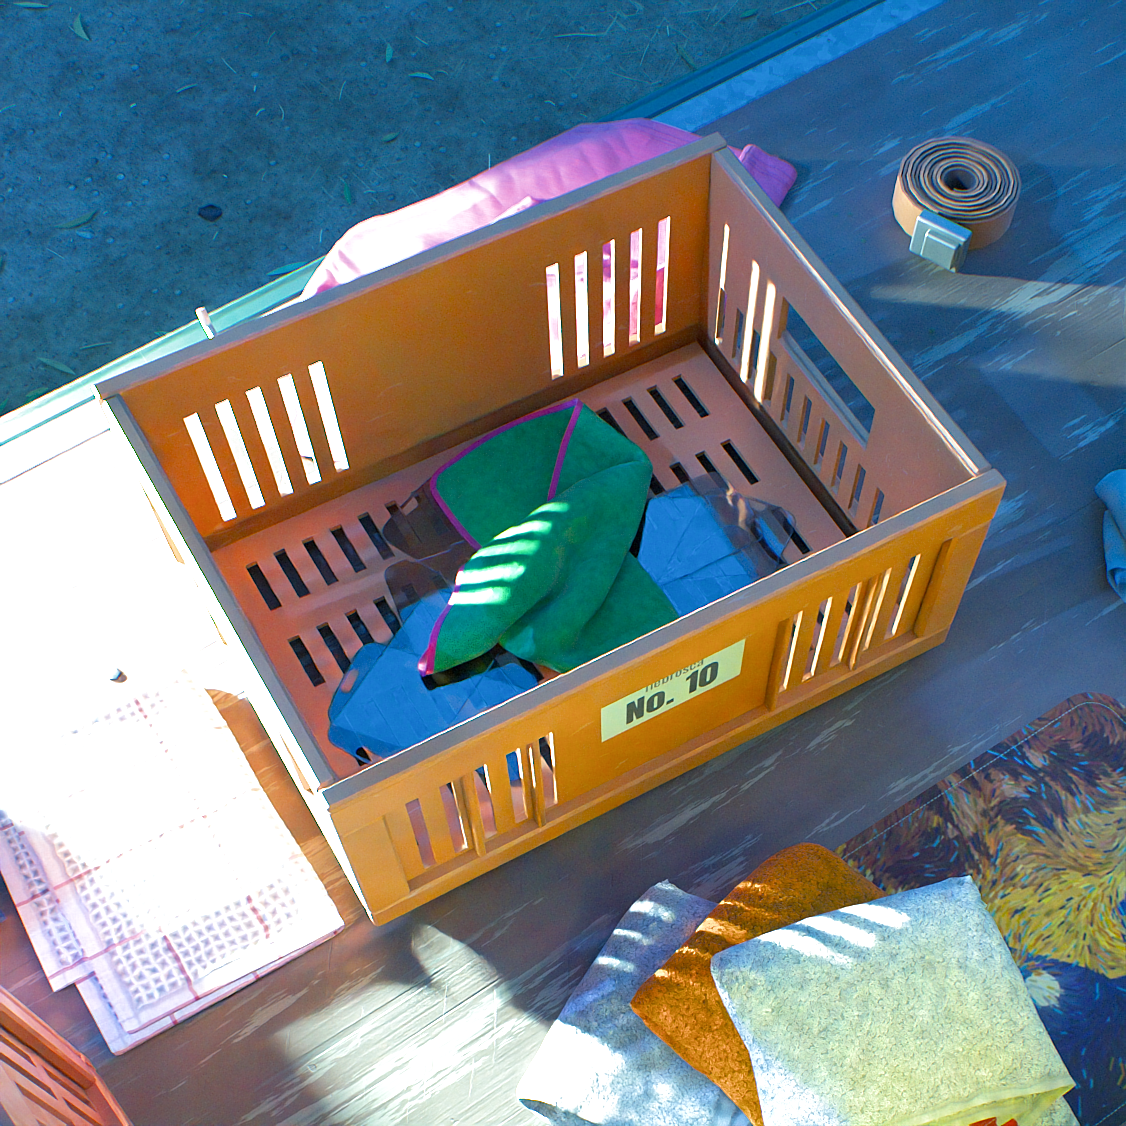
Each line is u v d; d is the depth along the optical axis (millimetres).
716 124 1119
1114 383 1028
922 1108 766
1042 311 1052
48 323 1831
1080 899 877
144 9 2047
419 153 1949
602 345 974
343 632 924
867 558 777
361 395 899
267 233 1893
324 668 914
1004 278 1064
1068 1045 843
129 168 1934
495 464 972
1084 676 937
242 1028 841
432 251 842
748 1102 786
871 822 896
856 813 898
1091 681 936
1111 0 1177
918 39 1157
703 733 882
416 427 948
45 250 1877
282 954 852
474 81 2001
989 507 801
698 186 896
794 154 1108
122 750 895
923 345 1039
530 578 902
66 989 848
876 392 839
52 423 1002
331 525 955
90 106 1975
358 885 798
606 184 864
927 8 1170
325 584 937
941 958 783
